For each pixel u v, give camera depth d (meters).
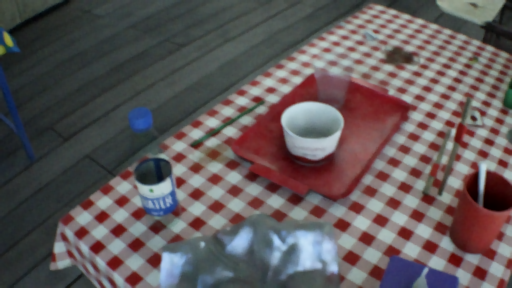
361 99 1.040
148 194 0.711
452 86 1.095
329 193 0.827
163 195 0.719
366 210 0.803
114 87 2.463
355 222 0.783
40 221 1.755
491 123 0.985
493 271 0.695
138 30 2.981
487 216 0.649
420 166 0.883
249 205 0.816
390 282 0.606
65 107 2.341
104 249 0.744
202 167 0.888
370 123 0.975
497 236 0.748
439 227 0.770
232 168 0.885
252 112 1.015
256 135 0.943
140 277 0.705
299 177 0.858
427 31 1.321
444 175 0.791
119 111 2.295
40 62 2.737
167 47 2.779
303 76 1.120
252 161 0.862
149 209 0.739
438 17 3.139
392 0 3.327
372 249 0.741
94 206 0.816
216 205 0.816
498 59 1.212
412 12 3.189
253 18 3.053
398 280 0.607
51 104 2.367
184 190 0.844
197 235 0.767
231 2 3.272
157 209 0.735
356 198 0.824
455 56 1.210
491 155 0.904
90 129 2.193
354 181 0.842
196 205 0.817
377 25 1.340
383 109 1.012
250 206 0.814
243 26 2.963
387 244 0.747
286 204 0.816
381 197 0.825
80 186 1.903
